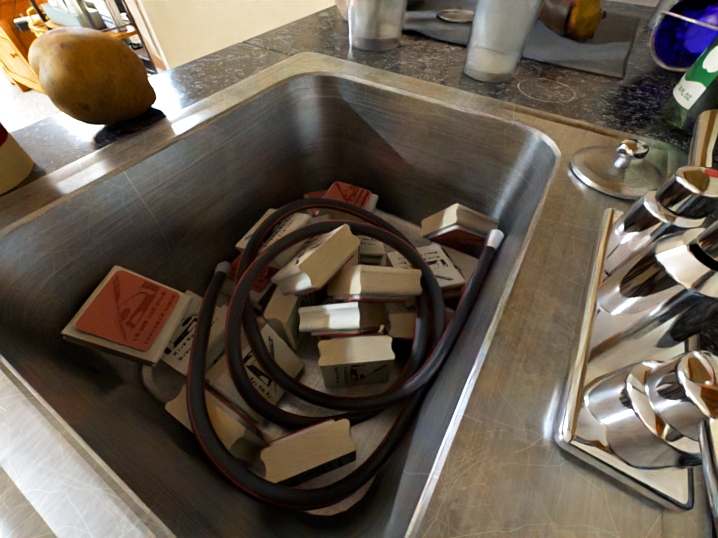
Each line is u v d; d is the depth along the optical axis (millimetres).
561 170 258
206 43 1599
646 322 143
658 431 104
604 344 150
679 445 102
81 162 253
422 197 421
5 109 2156
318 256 262
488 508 121
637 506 122
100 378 240
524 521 119
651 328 143
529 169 314
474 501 123
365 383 316
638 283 141
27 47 1888
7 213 218
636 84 370
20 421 138
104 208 253
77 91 250
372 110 378
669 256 130
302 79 374
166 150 277
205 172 318
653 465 113
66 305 252
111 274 260
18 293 219
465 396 149
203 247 351
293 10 1962
